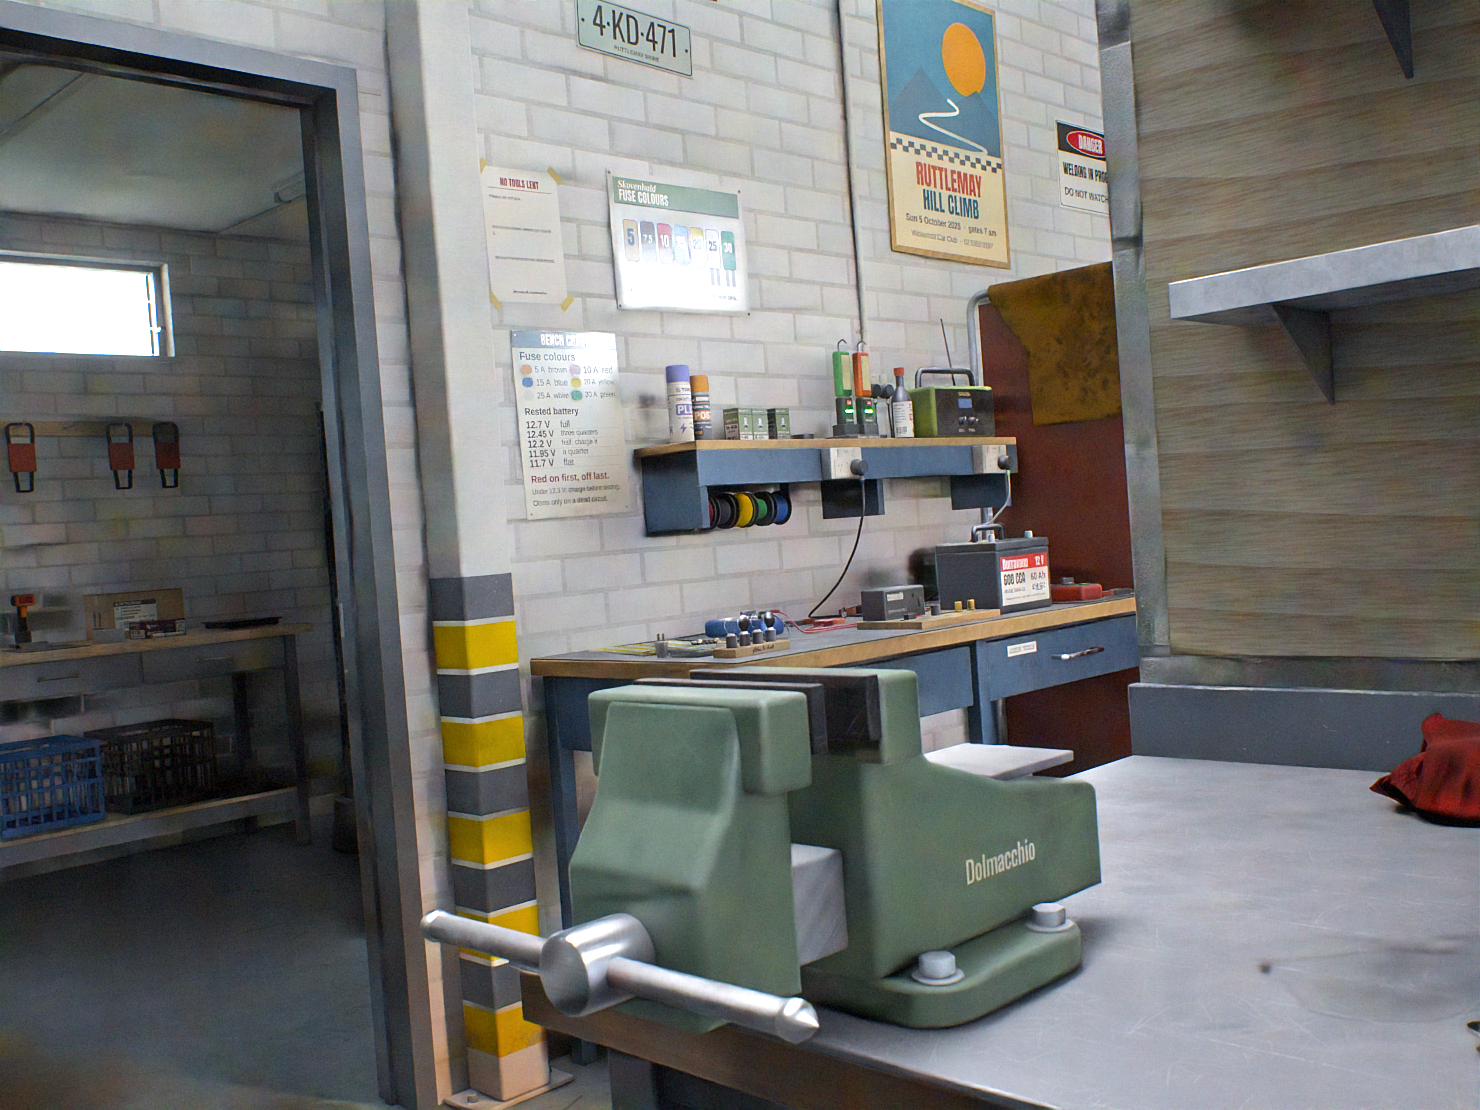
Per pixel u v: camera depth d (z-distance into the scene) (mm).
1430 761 1032
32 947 4460
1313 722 1265
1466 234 1027
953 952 740
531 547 3170
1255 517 1286
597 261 3334
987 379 4267
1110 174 1393
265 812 5645
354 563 2939
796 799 731
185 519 6021
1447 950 752
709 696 658
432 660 2978
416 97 2876
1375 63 1185
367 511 2889
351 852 5512
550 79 3252
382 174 2933
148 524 5909
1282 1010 683
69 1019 3705
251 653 5614
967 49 4401
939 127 4285
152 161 5016
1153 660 1399
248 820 6073
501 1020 2910
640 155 3440
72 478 5702
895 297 4120
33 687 5035
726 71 3659
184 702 5990
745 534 3652
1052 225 4724
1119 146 1384
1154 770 1311
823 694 658
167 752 5932
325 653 6460
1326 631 1247
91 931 4608
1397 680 1234
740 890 637
